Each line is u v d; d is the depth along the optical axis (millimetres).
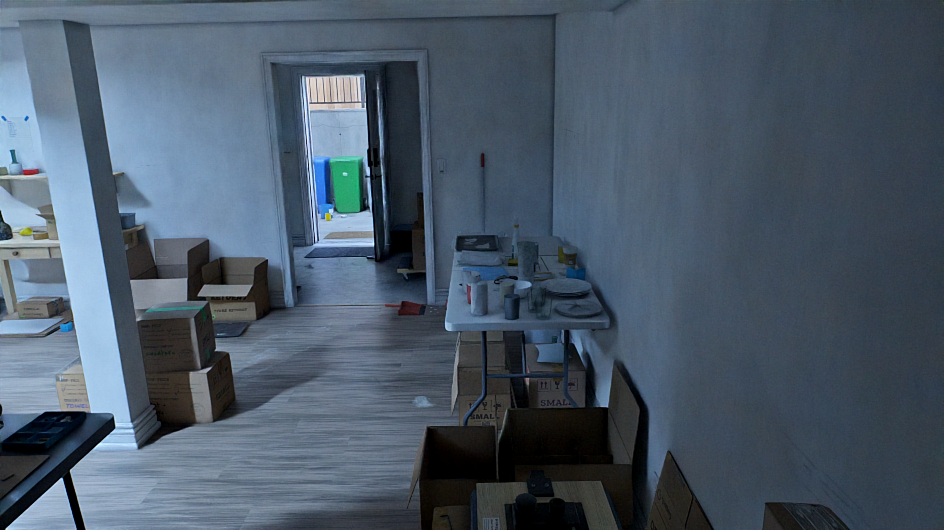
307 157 7671
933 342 880
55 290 5521
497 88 5036
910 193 922
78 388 3487
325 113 10270
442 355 4398
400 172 7650
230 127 5145
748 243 1476
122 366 3188
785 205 1296
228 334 4819
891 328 969
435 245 5367
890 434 976
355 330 4916
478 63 4990
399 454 3176
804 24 1210
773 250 1352
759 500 1439
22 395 3918
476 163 5188
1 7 2427
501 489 2041
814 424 1197
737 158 1530
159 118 5136
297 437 3358
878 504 1008
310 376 4104
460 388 3316
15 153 5225
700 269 1796
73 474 3061
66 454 1847
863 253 1037
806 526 1009
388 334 4817
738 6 1511
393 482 2943
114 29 4968
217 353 3706
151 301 4924
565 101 4427
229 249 5404
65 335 4939
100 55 5019
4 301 5537
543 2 2562
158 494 2889
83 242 3019
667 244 2104
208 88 5070
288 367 4252
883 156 982
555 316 2929
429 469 2865
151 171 5246
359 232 8589
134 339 3303
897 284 954
